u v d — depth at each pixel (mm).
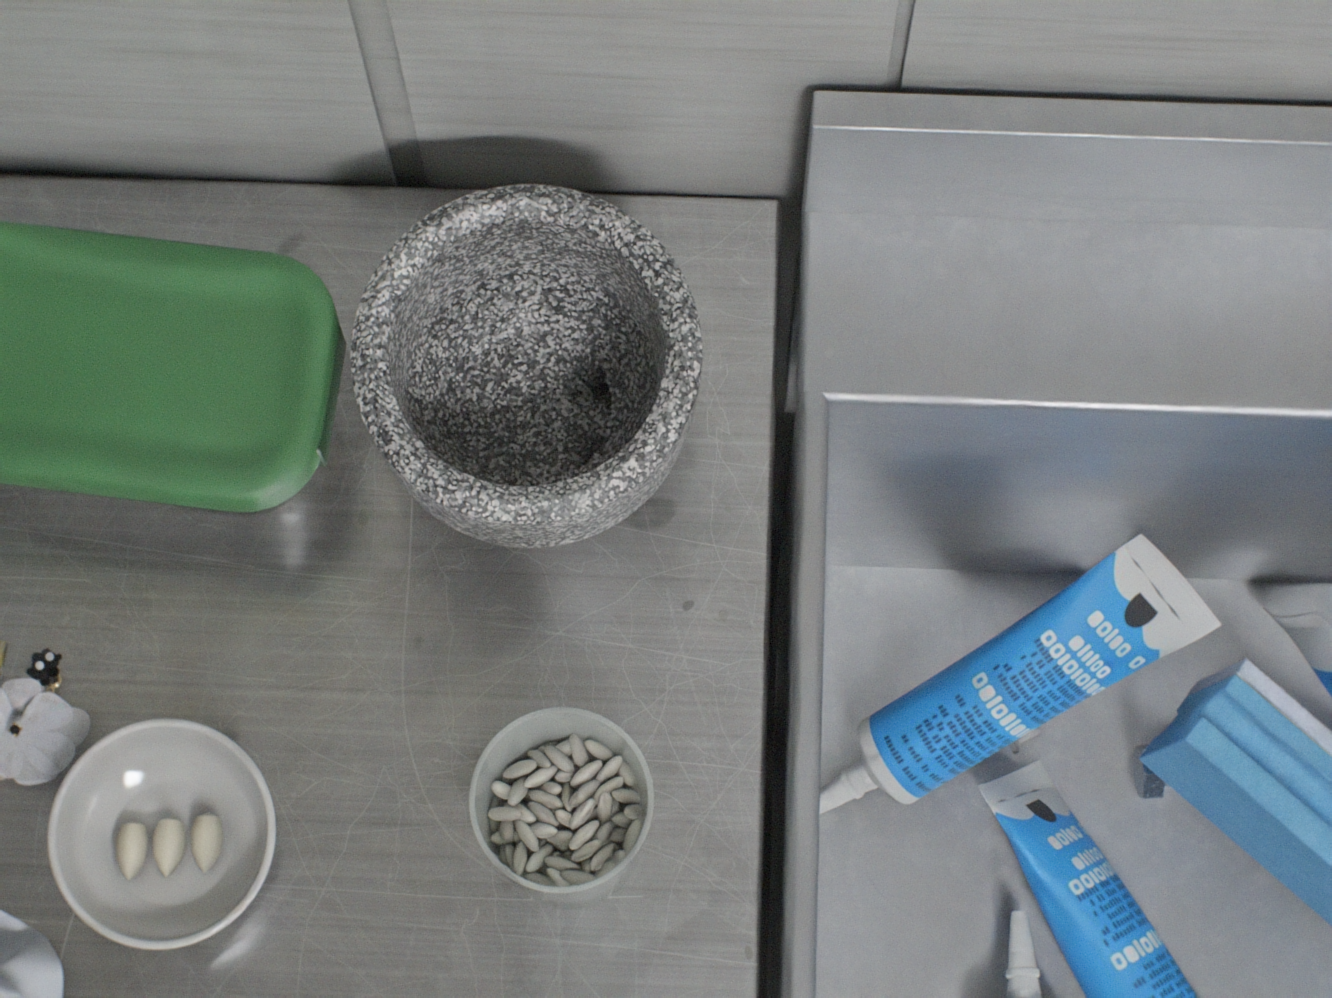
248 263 1072
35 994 1048
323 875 1075
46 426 1059
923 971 1270
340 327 1071
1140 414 1096
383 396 1031
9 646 1101
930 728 1237
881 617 1316
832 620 1315
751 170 1131
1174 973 1231
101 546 1112
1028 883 1280
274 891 1073
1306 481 1170
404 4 1002
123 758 1072
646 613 1103
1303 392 1094
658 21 1007
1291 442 1122
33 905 1072
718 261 1143
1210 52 1014
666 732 1089
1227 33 999
